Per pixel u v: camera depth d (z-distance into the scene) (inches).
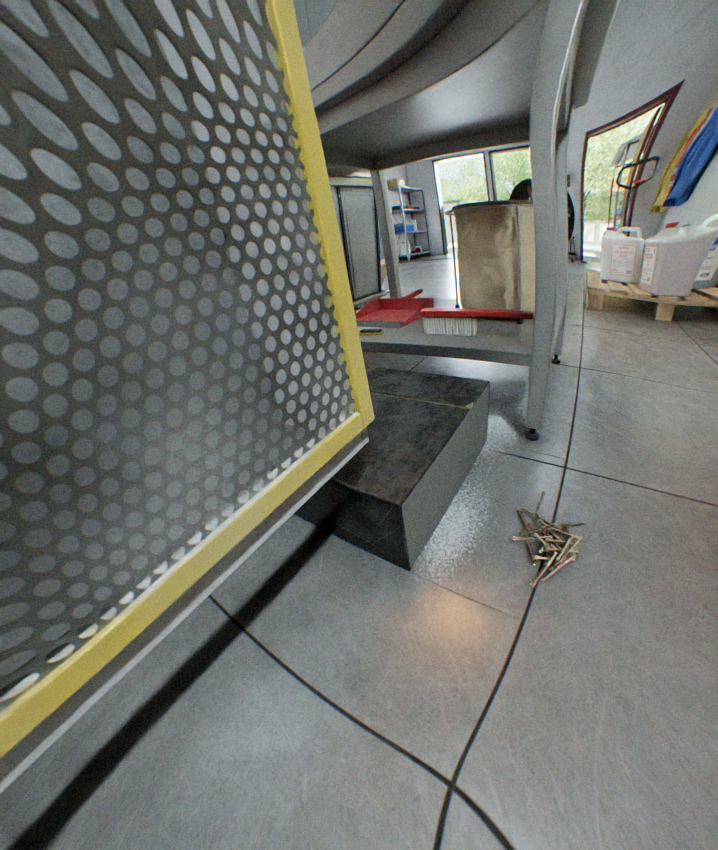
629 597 14.20
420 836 8.63
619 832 8.31
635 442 24.88
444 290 102.28
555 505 21.40
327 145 29.30
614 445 25.23
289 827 9.23
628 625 12.95
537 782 9.11
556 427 29.12
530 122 14.21
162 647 16.33
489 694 12.35
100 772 11.33
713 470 19.62
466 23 13.76
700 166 99.36
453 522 22.01
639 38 113.99
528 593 16.45
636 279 63.79
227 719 12.66
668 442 23.72
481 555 19.37
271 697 13.70
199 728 12.26
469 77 18.07
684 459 21.47
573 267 136.79
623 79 118.56
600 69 120.26
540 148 14.74
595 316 59.16
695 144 100.07
